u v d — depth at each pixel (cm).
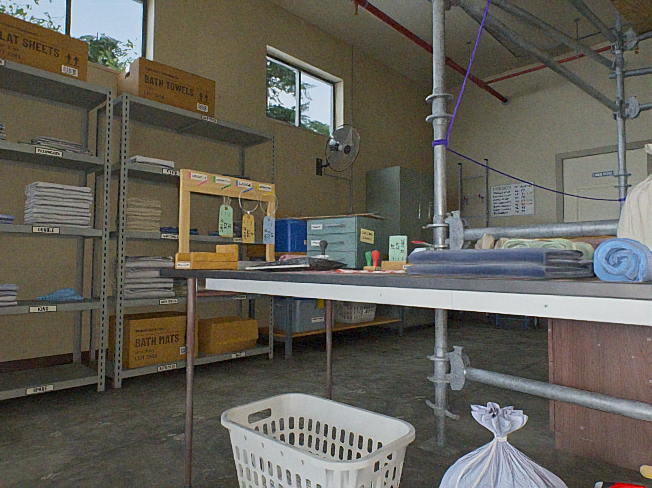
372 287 94.8
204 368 318.8
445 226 182.8
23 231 233.7
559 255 78.4
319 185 465.0
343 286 100.6
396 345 414.2
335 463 108.8
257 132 348.4
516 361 348.5
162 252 338.0
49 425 205.5
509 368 324.7
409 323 491.7
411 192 502.6
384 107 553.8
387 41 499.7
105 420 212.5
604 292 63.8
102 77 310.0
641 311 61.7
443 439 182.1
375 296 94.1
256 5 411.2
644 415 128.8
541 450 181.1
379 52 525.7
